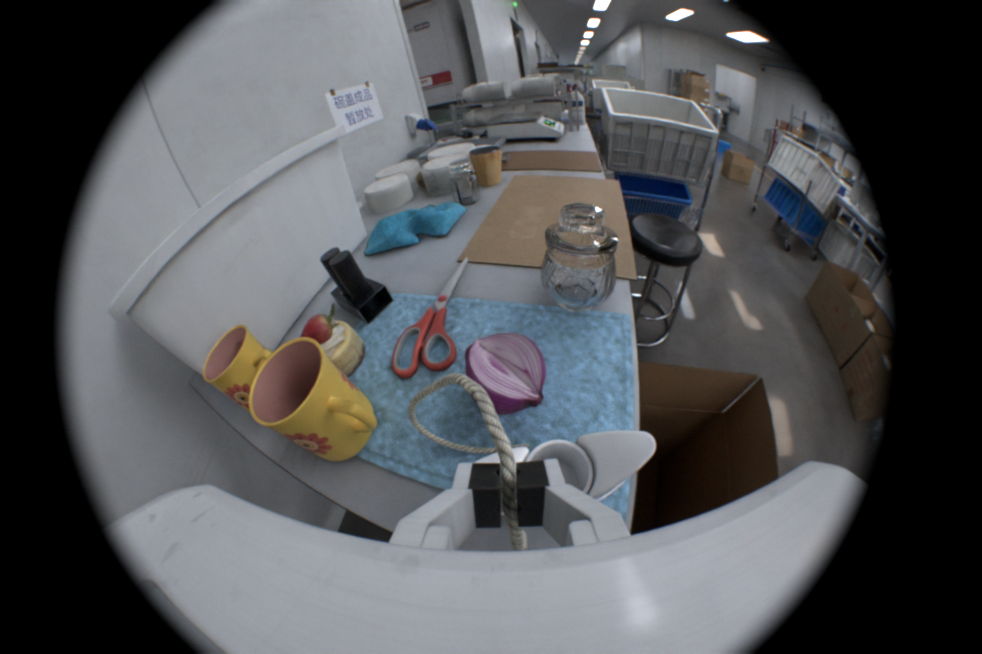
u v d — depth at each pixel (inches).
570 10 129.33
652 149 43.82
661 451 29.24
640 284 54.66
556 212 18.82
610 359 10.41
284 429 6.85
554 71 160.95
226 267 10.55
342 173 17.14
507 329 12.42
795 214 44.65
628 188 62.96
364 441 9.60
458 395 10.72
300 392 9.87
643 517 27.52
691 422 22.04
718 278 51.31
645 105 45.08
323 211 16.56
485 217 19.92
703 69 136.16
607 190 20.50
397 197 24.74
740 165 82.88
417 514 2.44
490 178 23.76
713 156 38.25
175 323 8.06
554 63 148.61
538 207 19.74
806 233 45.39
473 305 13.82
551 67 152.27
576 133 37.97
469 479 3.14
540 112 36.55
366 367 12.49
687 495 21.29
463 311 13.67
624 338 10.89
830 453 18.47
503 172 26.91
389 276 17.29
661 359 42.34
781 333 37.41
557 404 9.70
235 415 12.12
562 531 2.54
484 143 36.46
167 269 7.19
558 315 12.40
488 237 17.88
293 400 9.53
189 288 8.60
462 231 19.30
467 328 12.90
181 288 8.15
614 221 17.00
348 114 28.25
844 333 24.41
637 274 56.82
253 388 7.64
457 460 9.03
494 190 23.65
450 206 20.44
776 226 61.86
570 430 8.96
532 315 12.69
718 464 17.52
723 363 38.29
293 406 9.49
